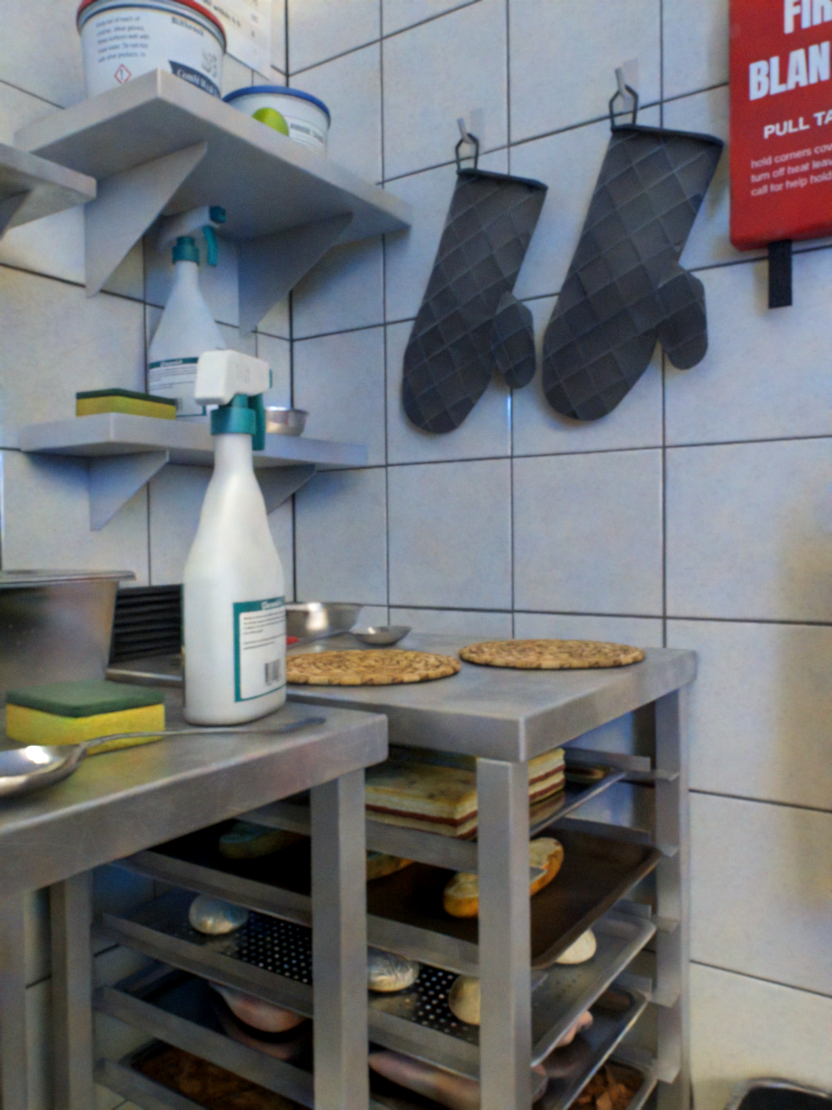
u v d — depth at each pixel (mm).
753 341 974
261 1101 935
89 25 931
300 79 1324
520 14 1121
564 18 1088
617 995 988
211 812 508
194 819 497
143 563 1118
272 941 974
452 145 1181
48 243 1006
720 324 993
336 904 635
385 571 1259
